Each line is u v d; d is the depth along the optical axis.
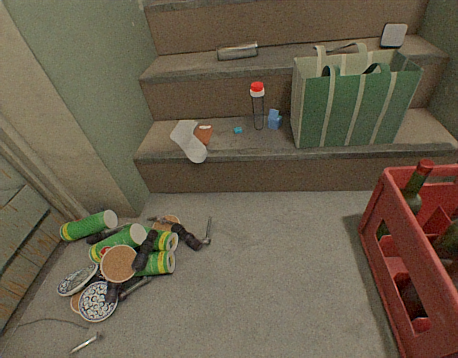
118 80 0.786
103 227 0.801
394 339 0.554
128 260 0.675
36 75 0.531
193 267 0.738
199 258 0.758
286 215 0.839
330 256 0.716
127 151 0.834
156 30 1.000
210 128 0.933
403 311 0.519
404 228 0.507
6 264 0.672
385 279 0.595
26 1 0.476
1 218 0.643
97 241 0.803
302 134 0.762
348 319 0.594
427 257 0.426
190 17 0.957
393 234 0.551
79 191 0.819
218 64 0.919
